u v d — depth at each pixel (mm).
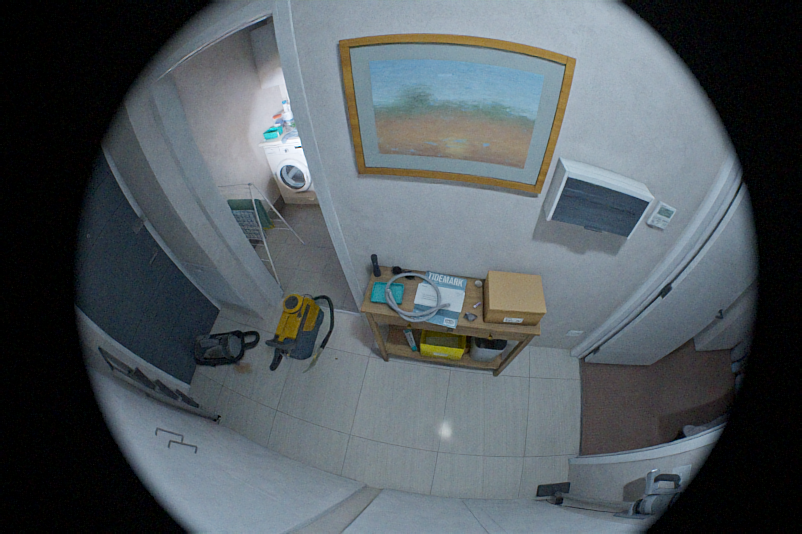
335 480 1211
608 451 1341
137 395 722
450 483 1369
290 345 1573
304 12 441
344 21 481
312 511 611
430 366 1870
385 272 1371
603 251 1013
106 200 735
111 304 876
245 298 1808
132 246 1058
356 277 1543
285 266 2436
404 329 1855
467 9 424
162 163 846
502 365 1589
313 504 687
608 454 1034
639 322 1216
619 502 593
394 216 1105
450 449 1513
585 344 1637
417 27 491
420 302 1253
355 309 2157
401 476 1406
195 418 1241
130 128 549
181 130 857
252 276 1787
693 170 538
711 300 865
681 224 744
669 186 646
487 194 930
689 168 543
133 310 1095
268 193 2669
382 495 1119
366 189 1008
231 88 1599
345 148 863
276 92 2249
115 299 917
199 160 1067
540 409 1630
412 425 1621
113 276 895
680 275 872
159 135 755
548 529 585
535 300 1100
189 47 429
